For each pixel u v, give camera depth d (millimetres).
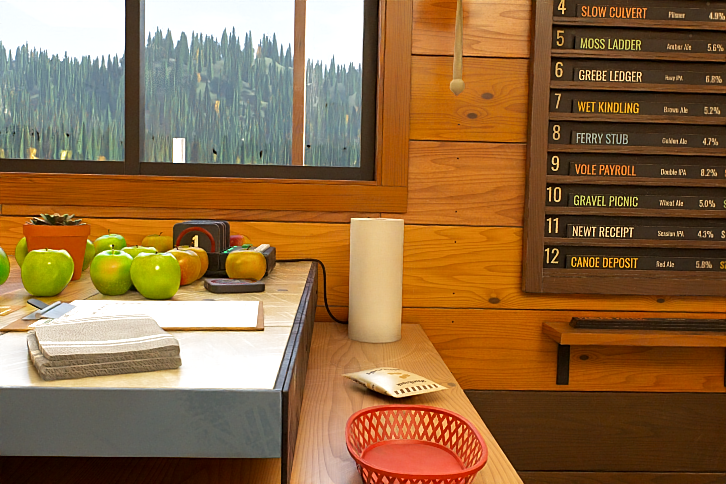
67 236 1335
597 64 1877
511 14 1872
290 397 676
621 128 1890
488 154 1894
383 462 901
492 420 1940
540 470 1962
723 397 1961
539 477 1954
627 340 1775
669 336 1779
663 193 1905
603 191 1899
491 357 1928
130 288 1267
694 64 1887
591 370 1941
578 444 1953
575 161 1891
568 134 1886
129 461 895
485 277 1914
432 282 1909
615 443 1957
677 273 1898
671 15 1864
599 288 1886
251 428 647
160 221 1871
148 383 662
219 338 871
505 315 1922
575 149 1867
